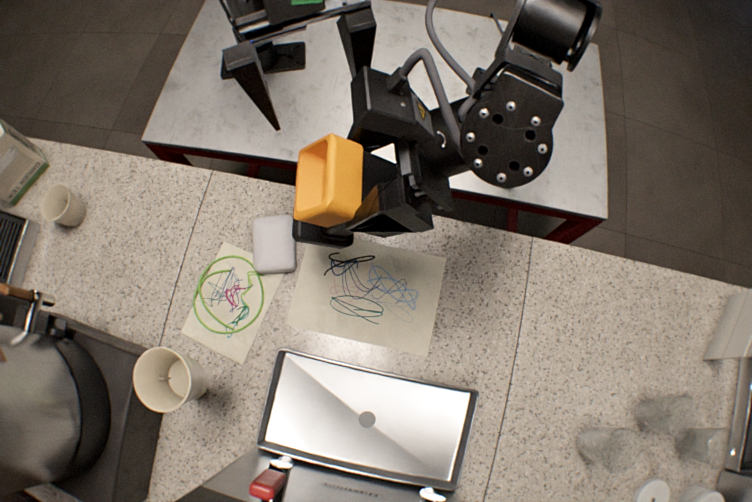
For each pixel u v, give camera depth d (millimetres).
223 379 685
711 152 1788
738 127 1835
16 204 781
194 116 865
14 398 357
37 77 1978
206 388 680
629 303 709
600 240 1669
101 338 601
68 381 470
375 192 362
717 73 1937
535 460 639
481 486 629
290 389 674
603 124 850
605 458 632
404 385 674
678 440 632
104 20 2071
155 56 1967
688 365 671
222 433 659
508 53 275
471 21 928
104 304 720
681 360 675
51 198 721
